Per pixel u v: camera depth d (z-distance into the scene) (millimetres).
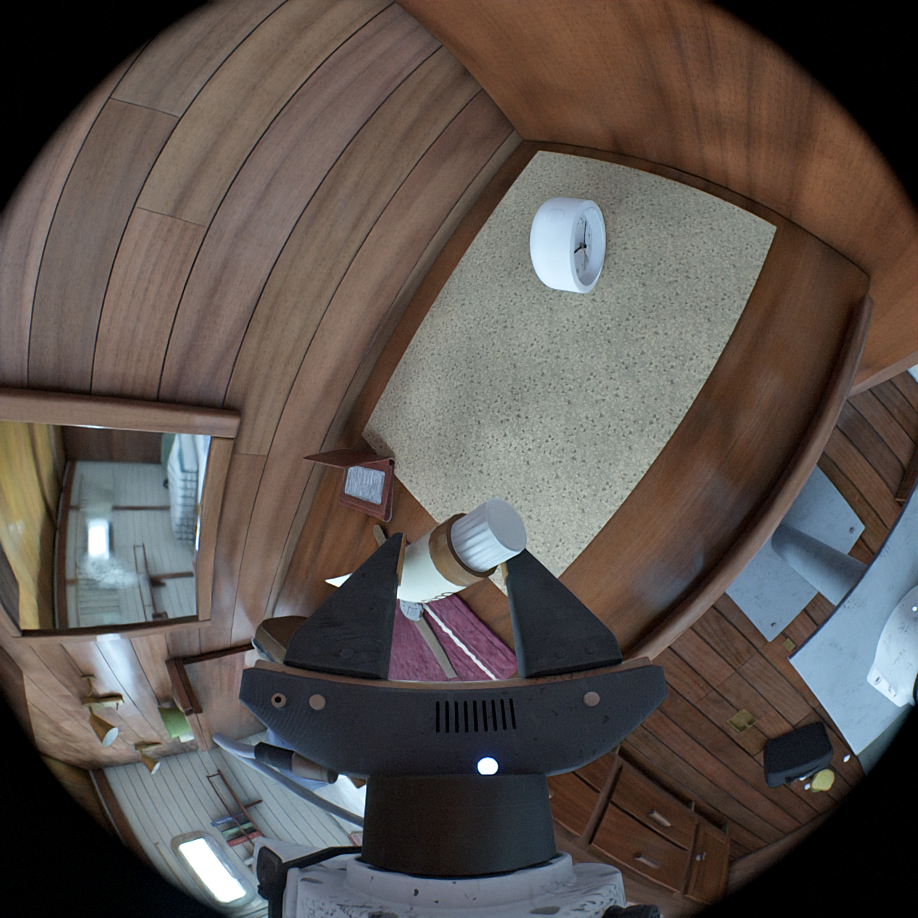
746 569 764
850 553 521
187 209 176
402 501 424
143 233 157
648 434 262
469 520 147
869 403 494
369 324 422
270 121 166
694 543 235
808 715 463
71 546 217
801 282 165
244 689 80
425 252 400
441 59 192
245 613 599
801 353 176
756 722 605
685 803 640
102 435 218
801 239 155
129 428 238
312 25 95
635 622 257
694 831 452
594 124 234
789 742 446
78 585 237
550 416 316
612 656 100
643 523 263
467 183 356
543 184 320
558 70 168
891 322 111
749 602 739
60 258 98
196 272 225
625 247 269
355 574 140
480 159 337
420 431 408
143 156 105
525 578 141
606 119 215
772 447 197
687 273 235
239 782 870
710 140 151
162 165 127
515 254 342
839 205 87
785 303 180
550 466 314
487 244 364
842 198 78
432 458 396
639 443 267
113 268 153
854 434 542
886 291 96
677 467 248
